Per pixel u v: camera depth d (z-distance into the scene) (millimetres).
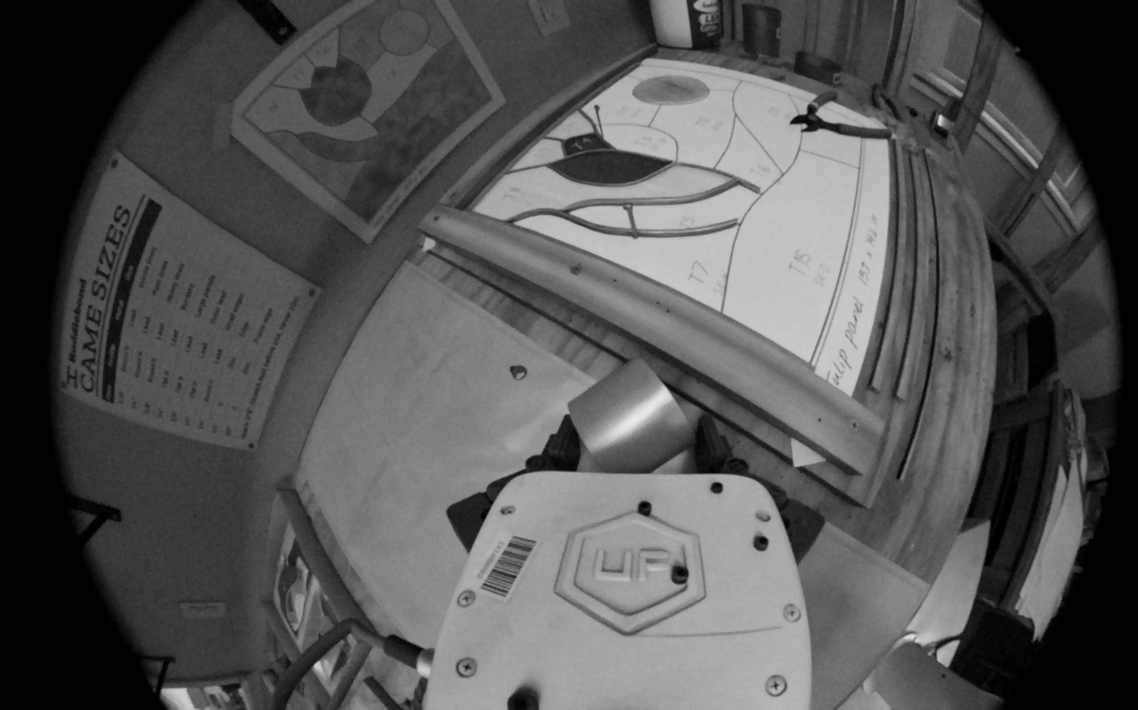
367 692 170
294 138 151
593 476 107
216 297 153
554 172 281
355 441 284
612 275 208
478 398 253
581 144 286
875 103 220
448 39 197
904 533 127
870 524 142
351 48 129
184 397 138
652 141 267
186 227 92
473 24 202
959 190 158
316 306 275
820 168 208
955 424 130
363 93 178
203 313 144
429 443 254
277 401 268
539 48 288
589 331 222
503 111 329
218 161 94
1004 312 456
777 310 189
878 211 180
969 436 120
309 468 302
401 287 328
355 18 104
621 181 253
